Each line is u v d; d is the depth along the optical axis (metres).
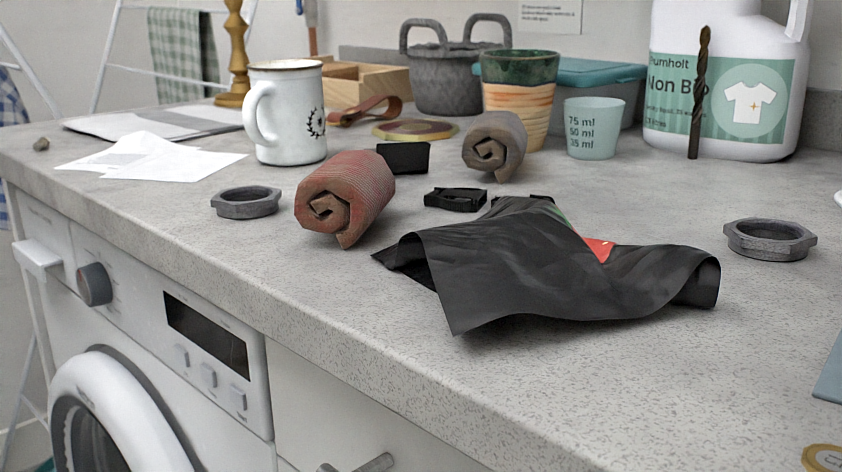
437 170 0.722
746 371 0.356
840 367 0.353
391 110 0.993
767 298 0.433
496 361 0.370
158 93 1.559
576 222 0.568
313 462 0.556
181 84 1.480
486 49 0.956
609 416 0.323
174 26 1.438
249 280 0.478
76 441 0.975
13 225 1.007
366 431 0.490
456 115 0.978
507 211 0.501
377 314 0.423
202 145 0.847
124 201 0.644
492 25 1.075
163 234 0.563
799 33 0.690
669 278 0.411
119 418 0.758
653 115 0.780
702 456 0.296
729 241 0.509
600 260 0.463
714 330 0.397
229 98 1.082
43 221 0.914
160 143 0.832
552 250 0.422
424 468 0.452
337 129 0.918
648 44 0.906
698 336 0.391
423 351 0.381
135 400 0.769
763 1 0.797
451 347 0.385
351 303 0.438
